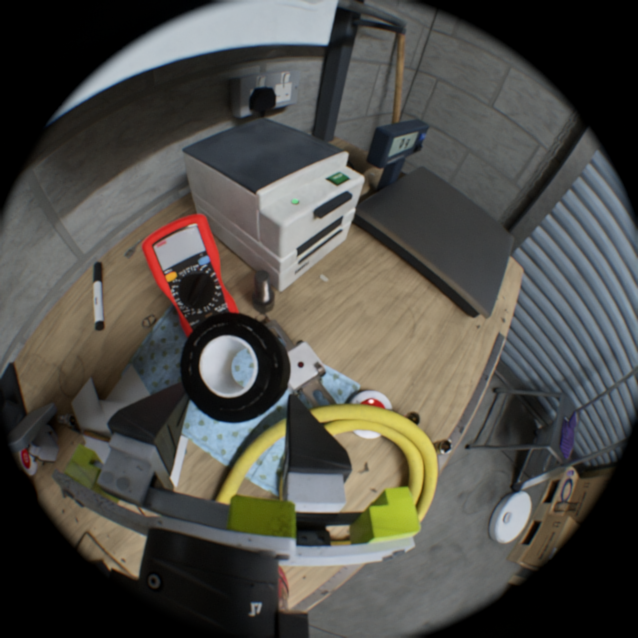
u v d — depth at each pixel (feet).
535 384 3.716
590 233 1.651
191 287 0.905
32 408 0.699
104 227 1.075
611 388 1.791
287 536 0.206
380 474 0.913
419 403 1.063
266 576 0.176
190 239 0.846
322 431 0.386
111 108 0.602
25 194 0.471
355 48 1.264
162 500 0.231
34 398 0.728
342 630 1.888
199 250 0.878
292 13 0.398
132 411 0.310
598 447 2.646
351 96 1.812
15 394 0.636
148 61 0.296
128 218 1.199
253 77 0.967
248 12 0.324
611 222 1.292
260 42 0.470
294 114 1.594
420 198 1.447
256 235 0.969
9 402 0.541
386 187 1.437
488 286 1.212
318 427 0.396
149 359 0.974
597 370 2.342
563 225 1.945
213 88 0.960
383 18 0.640
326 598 2.303
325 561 0.234
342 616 2.090
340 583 0.660
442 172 2.956
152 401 0.353
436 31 1.293
